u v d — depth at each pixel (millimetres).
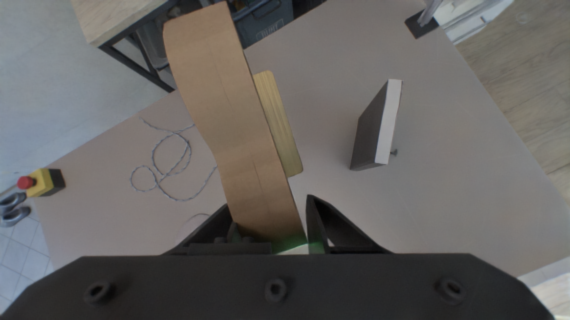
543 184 467
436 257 51
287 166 218
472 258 50
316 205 115
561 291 1027
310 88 570
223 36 77
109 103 981
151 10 485
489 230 475
